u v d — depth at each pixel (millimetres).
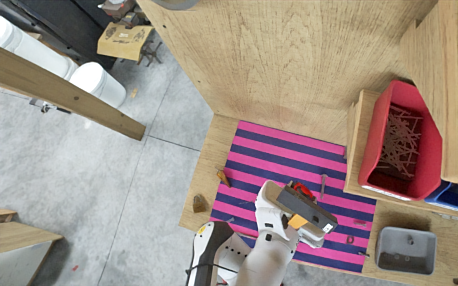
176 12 315
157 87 1839
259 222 452
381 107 337
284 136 785
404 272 625
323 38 305
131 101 1803
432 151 314
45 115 1765
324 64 366
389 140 348
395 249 680
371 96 393
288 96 521
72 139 1701
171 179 1623
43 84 857
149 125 1741
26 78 801
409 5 211
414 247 681
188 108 1783
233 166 755
